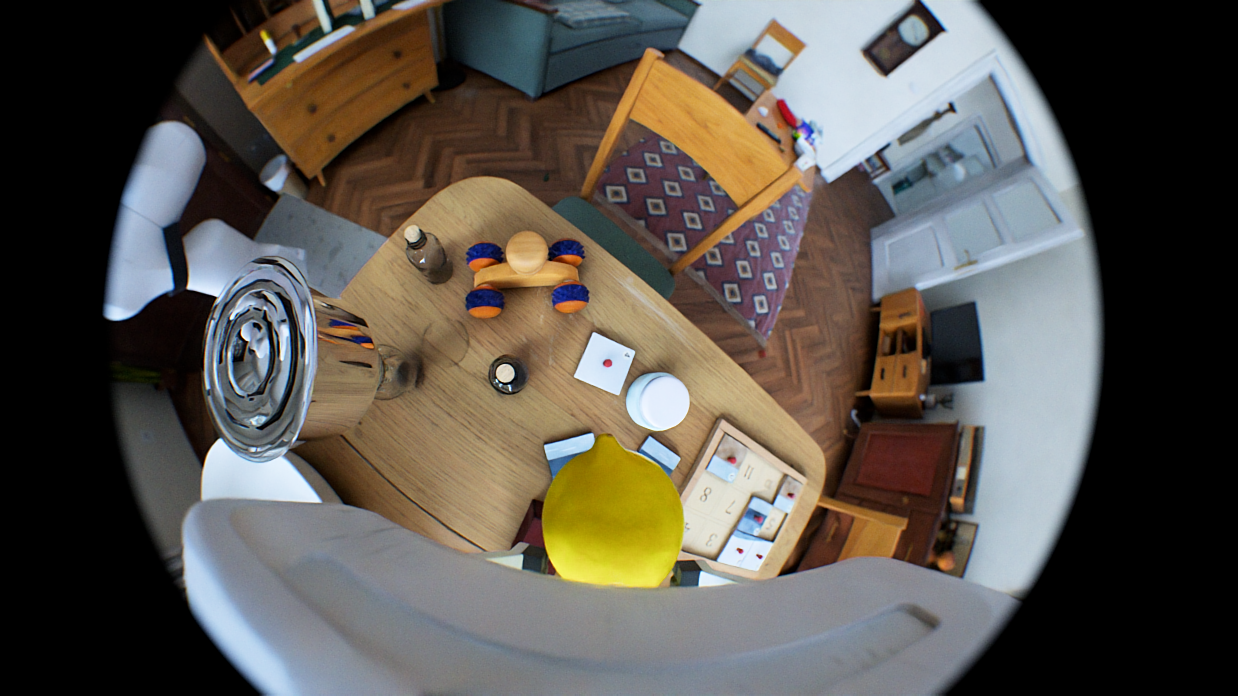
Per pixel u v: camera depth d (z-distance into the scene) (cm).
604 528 7.8
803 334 149.0
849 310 173.5
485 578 5.1
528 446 30.1
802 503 39.6
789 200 173.0
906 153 208.8
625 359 34.2
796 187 181.9
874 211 249.8
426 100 110.3
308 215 35.7
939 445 75.6
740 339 132.8
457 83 115.7
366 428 24.8
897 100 100.4
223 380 5.5
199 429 42.2
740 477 36.2
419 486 25.4
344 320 10.9
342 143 78.9
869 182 272.3
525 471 29.4
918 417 115.7
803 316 153.5
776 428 40.2
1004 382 60.1
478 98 119.2
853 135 155.9
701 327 127.3
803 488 38.7
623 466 9.5
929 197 234.7
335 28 29.3
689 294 128.7
